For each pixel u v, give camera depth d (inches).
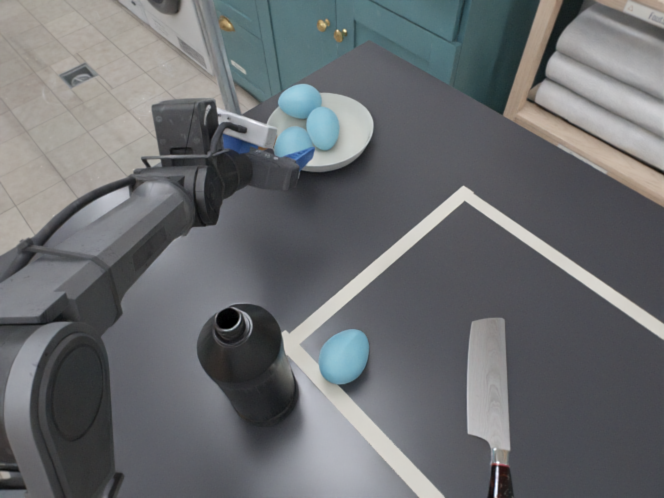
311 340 25.56
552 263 27.58
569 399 23.22
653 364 24.01
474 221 29.52
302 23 57.22
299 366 24.76
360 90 37.11
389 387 23.95
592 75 42.60
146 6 92.46
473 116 34.87
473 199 30.49
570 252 27.94
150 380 24.70
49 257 10.82
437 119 34.86
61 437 7.67
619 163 44.02
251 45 70.32
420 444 22.37
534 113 48.32
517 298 26.42
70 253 10.55
